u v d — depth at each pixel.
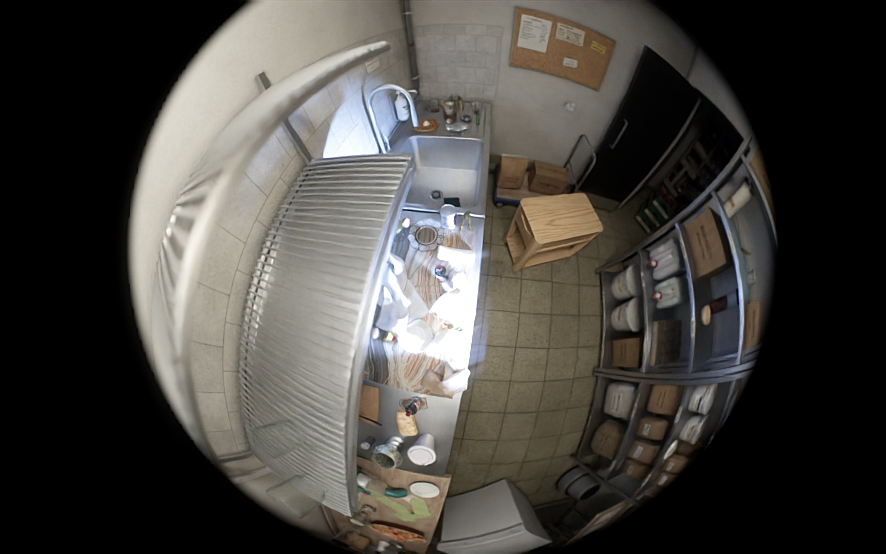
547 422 1.145
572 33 0.582
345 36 0.388
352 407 0.296
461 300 0.700
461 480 0.906
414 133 1.198
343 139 0.688
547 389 1.286
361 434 0.515
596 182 1.648
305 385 0.305
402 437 0.523
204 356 0.143
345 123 0.663
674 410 0.324
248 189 0.319
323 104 0.495
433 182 1.357
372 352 0.673
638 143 1.046
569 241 1.281
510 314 1.575
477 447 1.088
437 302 0.687
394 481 0.413
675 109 0.536
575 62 0.807
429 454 0.397
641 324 1.090
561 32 0.611
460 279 0.745
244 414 0.185
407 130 1.219
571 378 1.302
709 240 0.442
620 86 0.811
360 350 0.350
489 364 1.414
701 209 0.627
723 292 0.359
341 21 0.305
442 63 1.078
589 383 1.256
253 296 0.350
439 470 0.448
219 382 0.160
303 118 0.435
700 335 0.397
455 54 0.993
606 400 1.032
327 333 0.362
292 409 0.270
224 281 0.264
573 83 0.995
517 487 0.804
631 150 1.145
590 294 1.603
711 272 0.425
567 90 1.075
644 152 1.088
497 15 0.626
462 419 1.219
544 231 1.205
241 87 0.157
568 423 1.108
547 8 0.457
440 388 0.567
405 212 0.922
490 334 1.515
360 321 0.332
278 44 0.166
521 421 1.178
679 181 1.495
